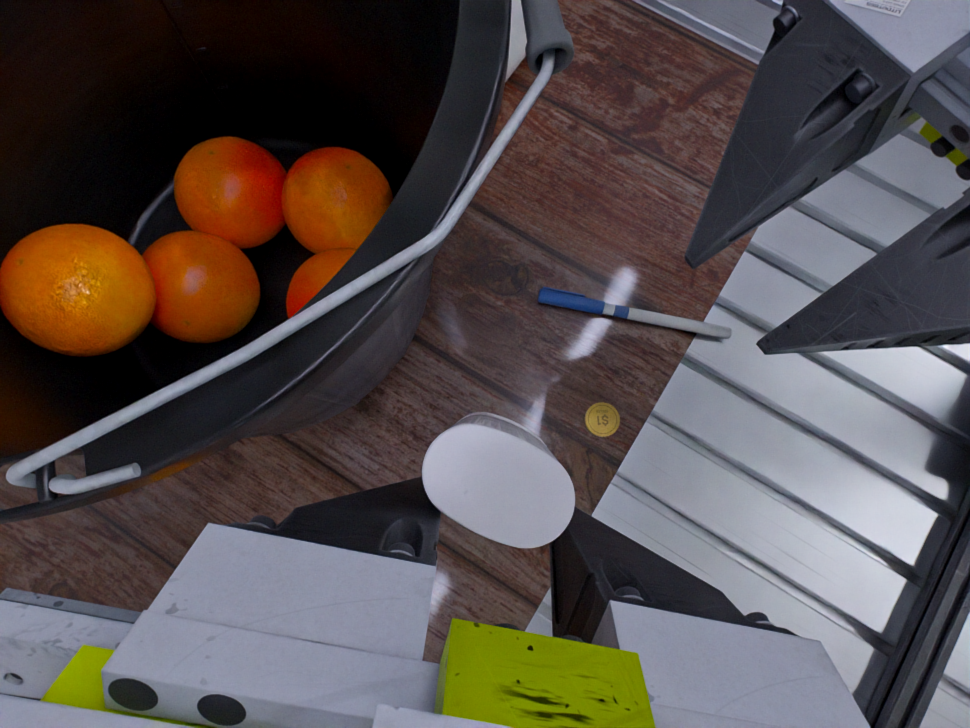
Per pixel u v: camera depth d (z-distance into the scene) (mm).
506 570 401
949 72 148
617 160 463
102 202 406
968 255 135
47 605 100
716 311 441
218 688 77
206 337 379
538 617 397
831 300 151
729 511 411
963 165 169
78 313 304
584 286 442
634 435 419
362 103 383
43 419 274
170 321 363
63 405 305
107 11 334
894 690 372
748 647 105
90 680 84
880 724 367
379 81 348
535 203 456
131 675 77
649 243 449
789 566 403
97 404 333
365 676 83
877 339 148
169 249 356
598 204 456
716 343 436
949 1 137
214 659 81
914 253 140
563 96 475
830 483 414
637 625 104
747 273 447
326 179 364
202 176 366
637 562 135
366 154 434
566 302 429
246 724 80
